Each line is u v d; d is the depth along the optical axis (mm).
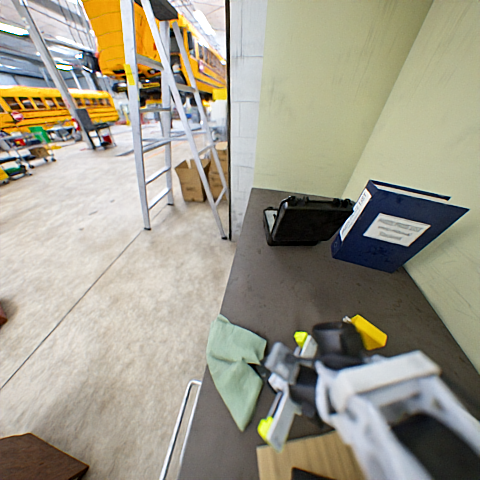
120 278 1247
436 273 410
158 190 2527
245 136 935
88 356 813
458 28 370
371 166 772
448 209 308
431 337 331
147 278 1264
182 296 1160
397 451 76
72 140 7907
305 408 165
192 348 895
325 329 177
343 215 393
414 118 523
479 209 325
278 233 460
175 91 878
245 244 587
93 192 2505
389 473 74
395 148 614
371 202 371
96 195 2415
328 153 905
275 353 192
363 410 96
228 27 641
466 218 351
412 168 527
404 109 570
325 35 568
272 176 1085
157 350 873
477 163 334
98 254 1438
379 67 597
